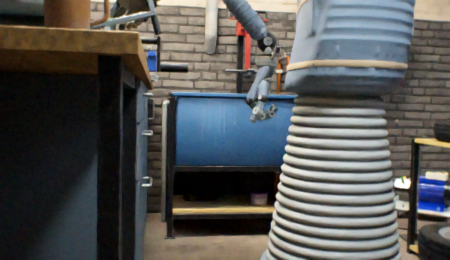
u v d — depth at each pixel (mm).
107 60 798
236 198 3057
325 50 1379
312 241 1438
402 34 1403
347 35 1359
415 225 2484
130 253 1433
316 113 1474
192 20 3216
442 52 3520
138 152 1460
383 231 1447
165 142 2980
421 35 3490
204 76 3252
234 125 2682
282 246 1513
